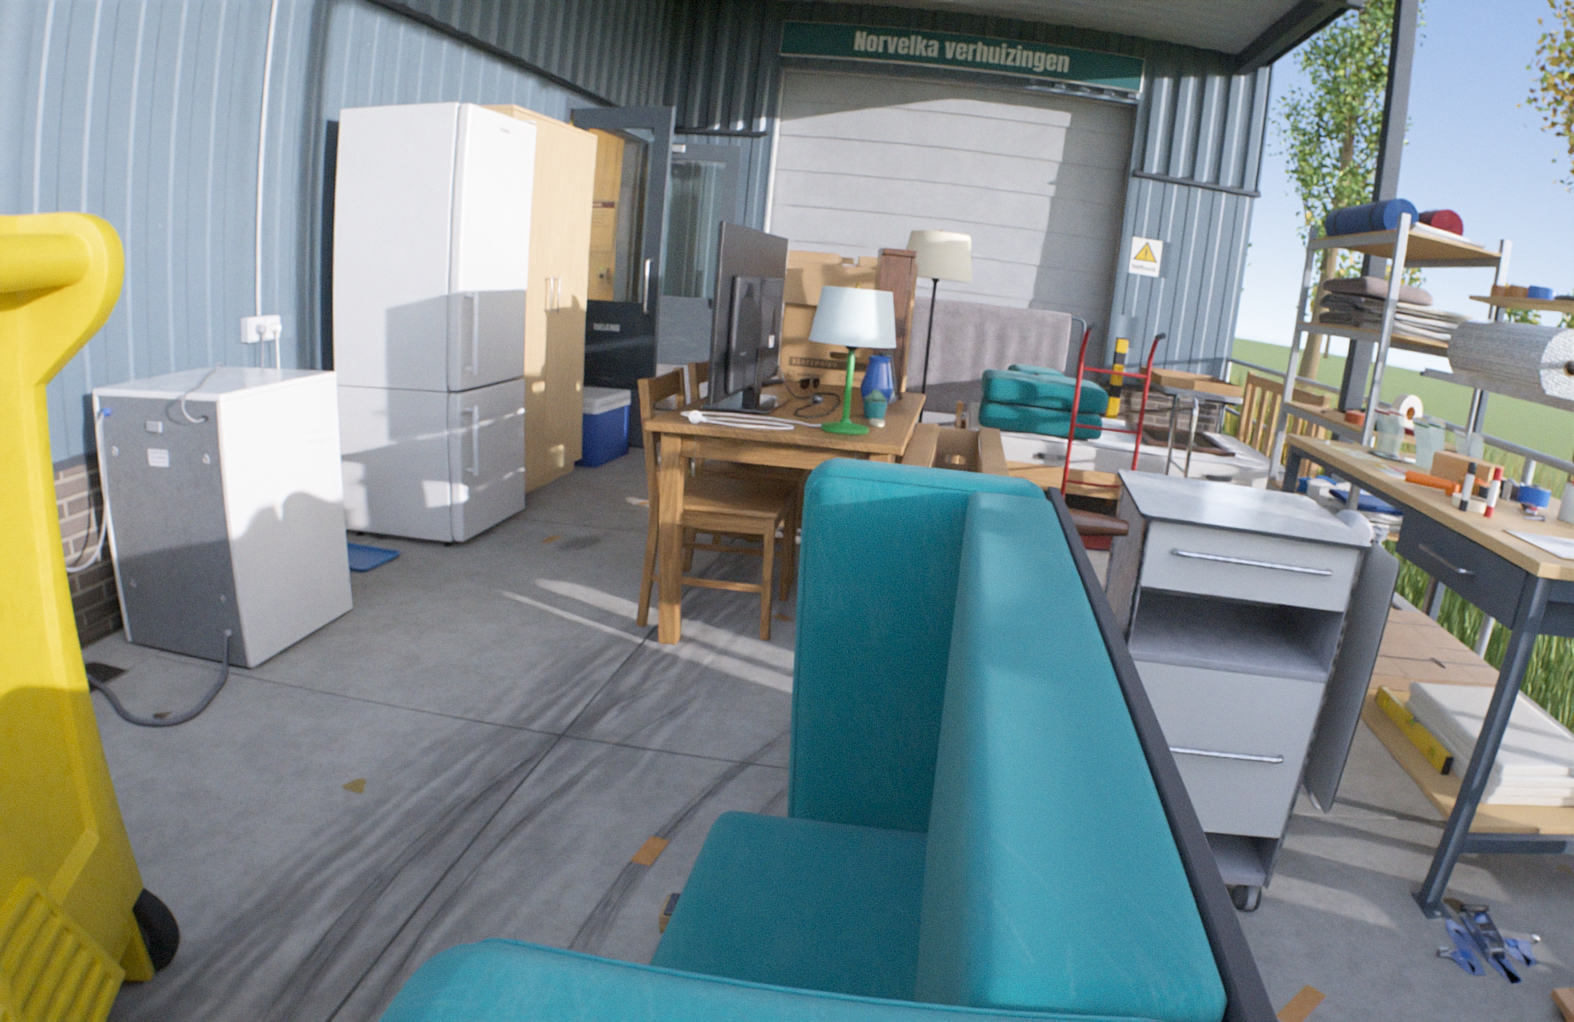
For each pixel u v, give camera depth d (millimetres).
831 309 2593
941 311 7049
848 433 2738
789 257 3987
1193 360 7440
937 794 1337
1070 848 557
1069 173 7206
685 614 3169
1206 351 7419
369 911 1490
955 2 6321
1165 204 7042
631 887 1726
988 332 7101
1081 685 803
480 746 2133
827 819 1737
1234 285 7235
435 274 3150
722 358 2698
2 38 1400
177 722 1911
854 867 1592
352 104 3117
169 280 2348
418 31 3436
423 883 1605
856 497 1540
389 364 3260
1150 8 5869
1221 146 6869
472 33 3873
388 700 2265
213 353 2637
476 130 3035
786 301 4018
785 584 3391
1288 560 1608
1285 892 1952
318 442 2479
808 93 6998
